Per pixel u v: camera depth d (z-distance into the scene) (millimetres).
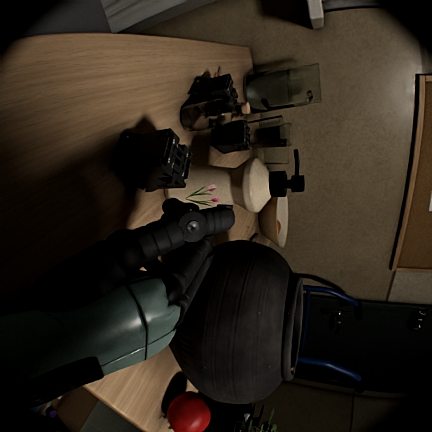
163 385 316
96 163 221
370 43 559
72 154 198
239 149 445
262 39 654
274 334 228
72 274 95
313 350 1405
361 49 576
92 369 98
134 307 100
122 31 673
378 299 1012
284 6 585
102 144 227
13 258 156
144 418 277
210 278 251
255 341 218
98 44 213
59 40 176
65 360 87
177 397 312
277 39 640
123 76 246
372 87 617
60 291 91
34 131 167
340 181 802
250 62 670
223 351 218
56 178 186
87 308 94
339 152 752
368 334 1157
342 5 563
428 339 1026
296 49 637
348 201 829
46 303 89
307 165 815
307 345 1397
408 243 810
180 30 715
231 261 262
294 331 334
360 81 621
